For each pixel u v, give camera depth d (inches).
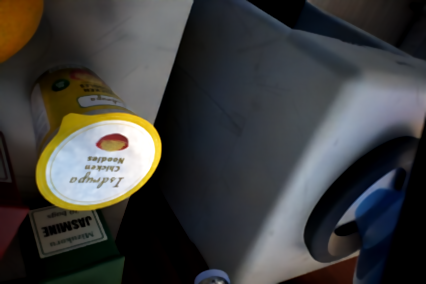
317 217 17.08
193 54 20.91
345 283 28.11
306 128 14.80
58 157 10.20
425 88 16.13
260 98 16.78
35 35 12.09
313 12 28.12
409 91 15.41
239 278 18.34
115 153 11.13
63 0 11.90
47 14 11.90
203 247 20.40
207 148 20.00
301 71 14.97
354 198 16.47
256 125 17.00
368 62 14.89
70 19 12.34
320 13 27.67
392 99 14.98
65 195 11.12
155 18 13.83
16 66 12.35
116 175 11.69
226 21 18.61
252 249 17.48
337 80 13.69
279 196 16.04
